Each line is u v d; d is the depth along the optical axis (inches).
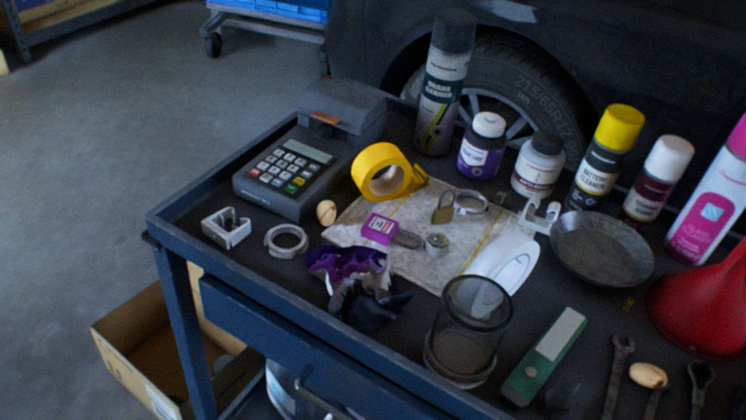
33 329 59.58
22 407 53.13
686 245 31.45
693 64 49.40
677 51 49.91
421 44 74.53
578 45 54.17
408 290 28.43
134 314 56.29
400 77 76.20
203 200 31.69
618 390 25.11
